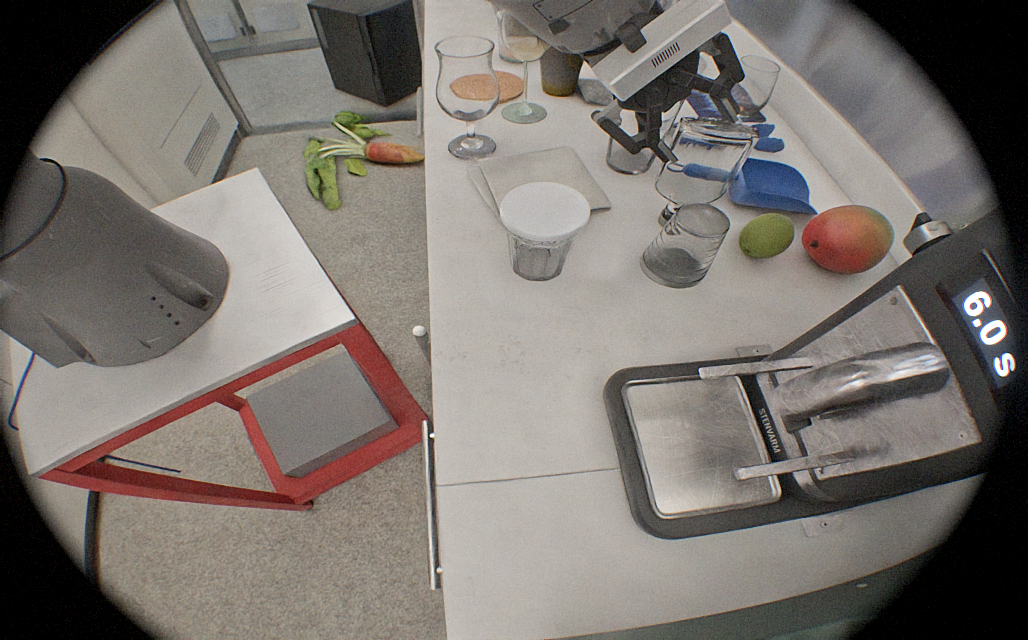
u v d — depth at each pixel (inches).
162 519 45.50
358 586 42.59
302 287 21.47
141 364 19.11
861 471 10.44
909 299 8.84
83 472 18.76
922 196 18.94
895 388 8.08
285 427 42.29
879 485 10.25
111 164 51.68
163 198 61.16
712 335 18.64
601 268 20.62
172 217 24.35
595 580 13.62
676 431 15.12
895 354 8.33
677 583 13.50
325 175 73.54
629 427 15.30
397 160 76.12
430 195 23.33
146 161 54.28
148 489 23.36
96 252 15.16
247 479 48.44
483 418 16.68
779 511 13.62
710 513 13.67
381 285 63.48
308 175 71.09
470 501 15.04
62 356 18.42
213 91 71.18
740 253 21.17
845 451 10.79
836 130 23.37
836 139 23.54
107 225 15.28
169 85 58.40
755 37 28.84
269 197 25.07
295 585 42.41
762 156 25.47
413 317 60.49
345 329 20.90
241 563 43.38
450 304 19.52
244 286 21.53
